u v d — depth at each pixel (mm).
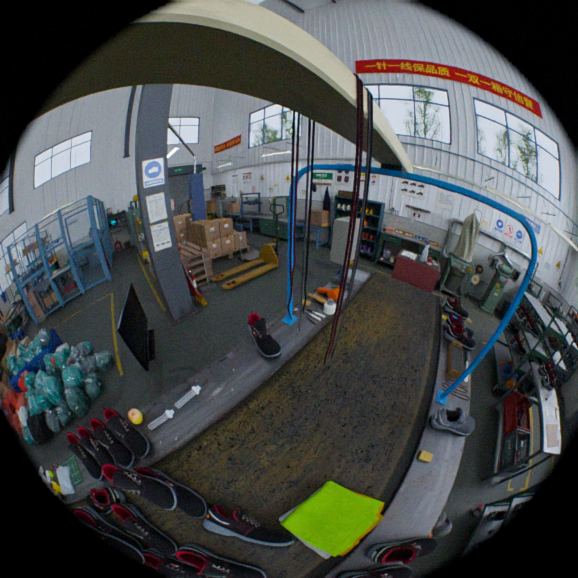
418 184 2960
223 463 468
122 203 4643
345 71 98
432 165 2538
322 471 468
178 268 1973
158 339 1881
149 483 212
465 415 492
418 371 850
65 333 1451
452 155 2117
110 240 4727
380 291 1596
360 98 138
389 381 820
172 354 1728
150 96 682
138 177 1153
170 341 1886
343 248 1470
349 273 1883
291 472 466
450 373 779
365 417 665
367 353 996
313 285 3132
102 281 3097
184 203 6955
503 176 1460
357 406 718
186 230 4502
